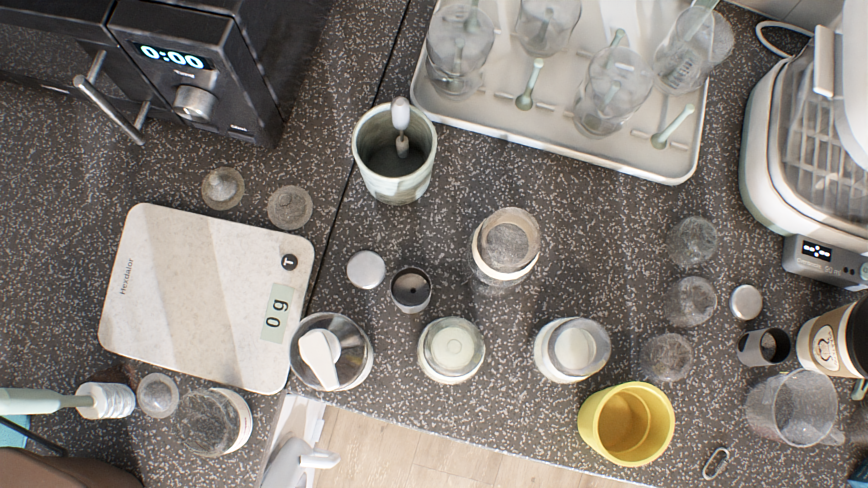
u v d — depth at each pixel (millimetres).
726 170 804
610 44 779
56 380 743
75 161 794
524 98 789
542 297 772
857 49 529
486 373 756
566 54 823
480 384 754
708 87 824
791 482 734
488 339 763
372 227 784
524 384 754
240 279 752
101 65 598
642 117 810
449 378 663
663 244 786
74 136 800
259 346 739
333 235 782
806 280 780
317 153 799
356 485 1598
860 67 522
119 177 791
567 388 754
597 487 1604
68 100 809
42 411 542
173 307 745
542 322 767
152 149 798
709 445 743
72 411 737
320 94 813
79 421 735
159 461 730
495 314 768
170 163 795
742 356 750
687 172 793
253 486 728
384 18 833
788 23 842
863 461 734
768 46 833
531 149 804
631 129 807
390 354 758
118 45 583
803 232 742
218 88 627
